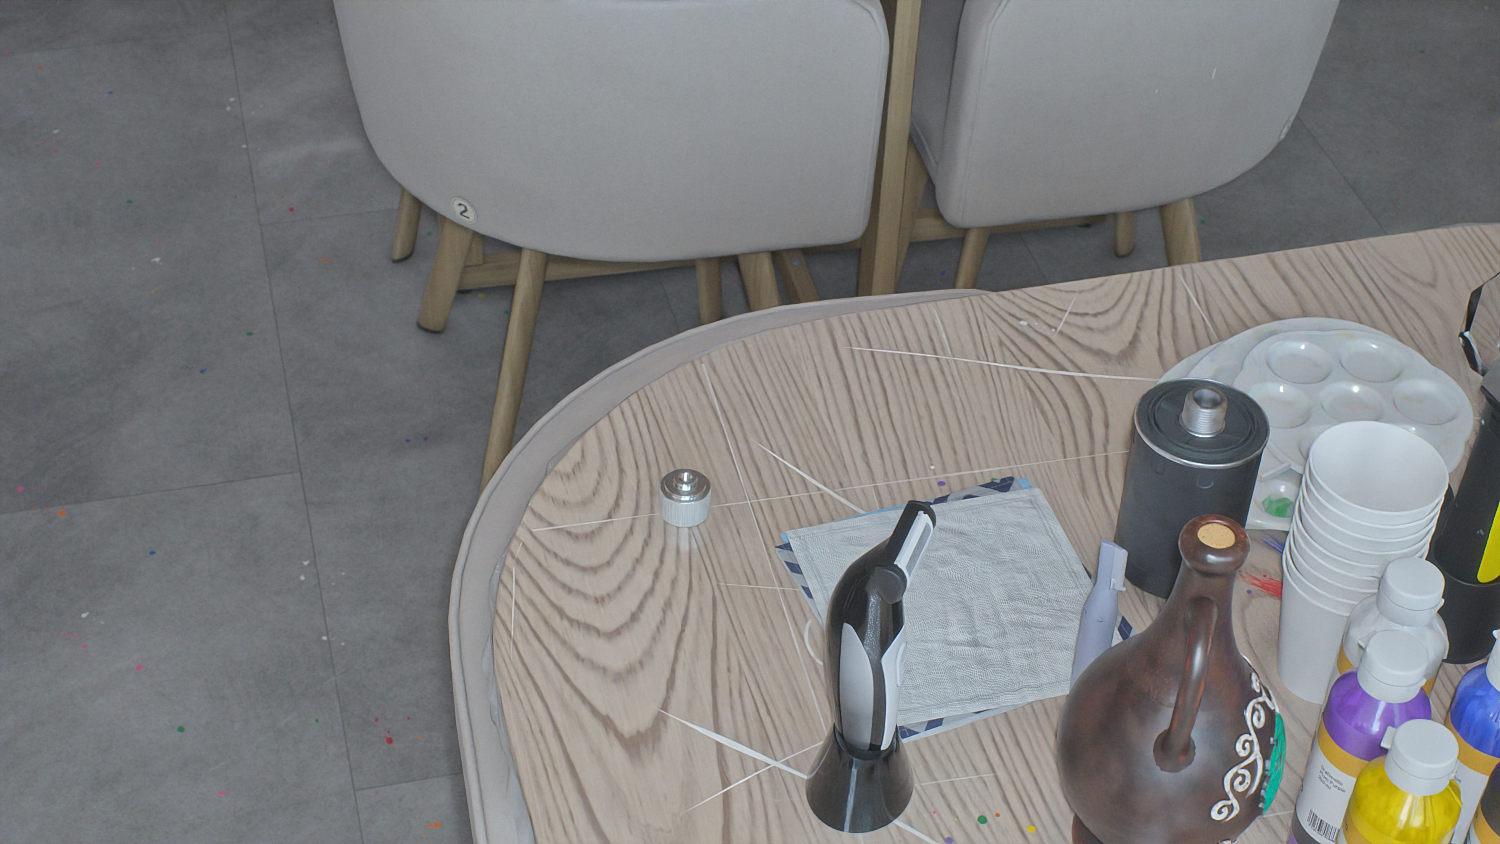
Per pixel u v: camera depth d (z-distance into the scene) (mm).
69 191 2968
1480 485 1327
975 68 2148
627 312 2821
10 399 2665
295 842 2206
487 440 2640
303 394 2688
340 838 2211
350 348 2753
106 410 2656
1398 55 3319
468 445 2633
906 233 2760
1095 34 2138
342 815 2232
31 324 2766
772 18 2046
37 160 3016
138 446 2613
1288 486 1486
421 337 2772
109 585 2450
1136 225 2989
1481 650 1392
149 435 2627
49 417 2644
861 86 2121
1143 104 2211
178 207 2949
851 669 1229
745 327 1665
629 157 2130
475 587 1466
